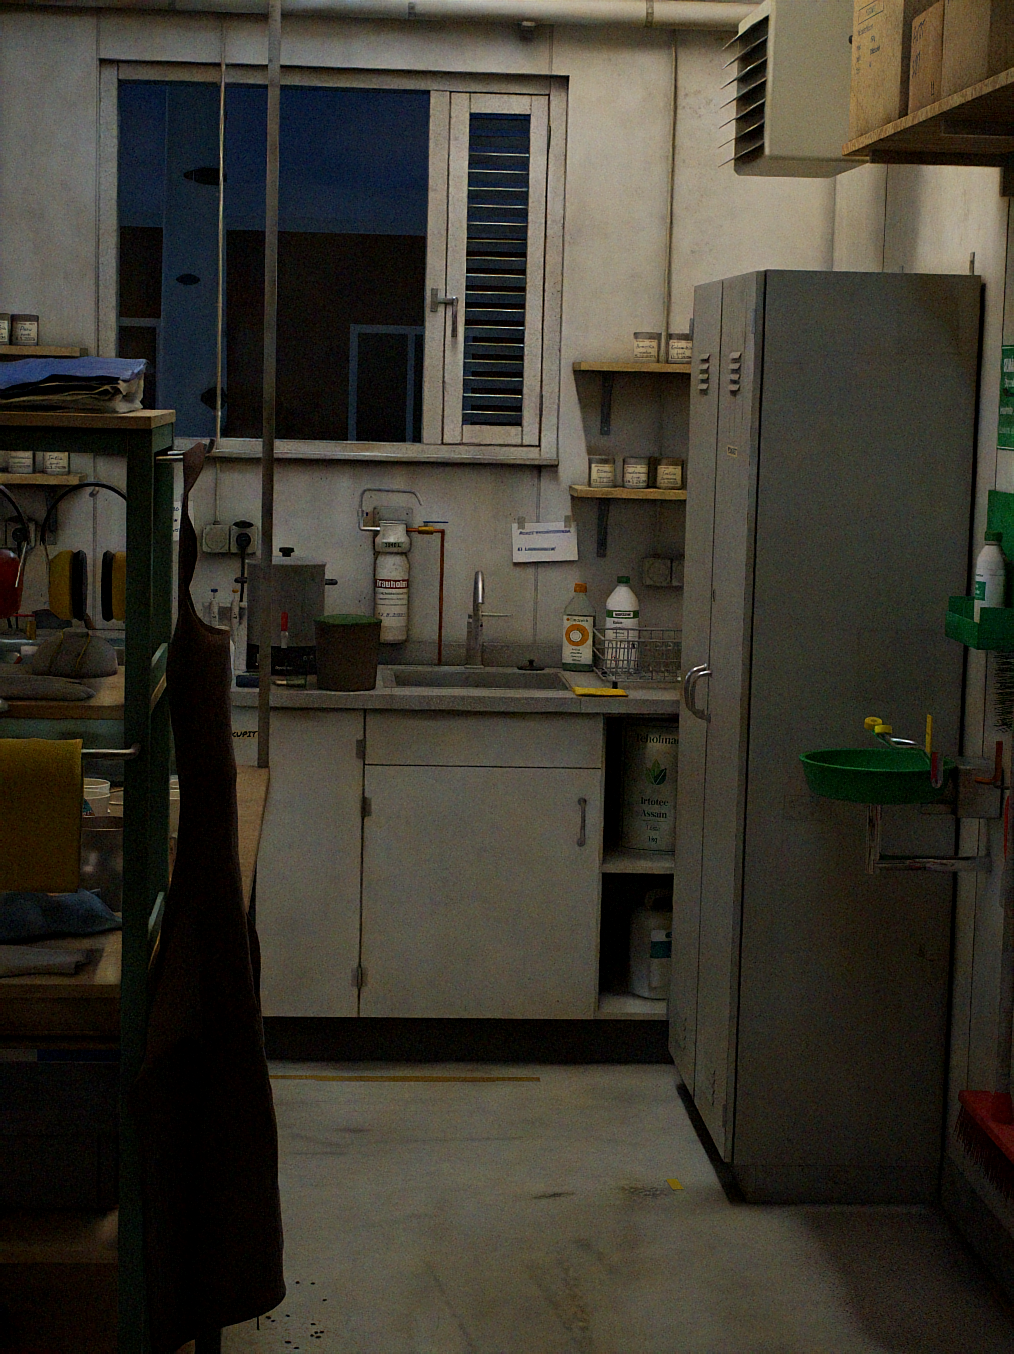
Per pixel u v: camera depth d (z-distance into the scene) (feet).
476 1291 15.805
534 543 22.477
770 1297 15.843
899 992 17.557
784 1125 17.608
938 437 17.149
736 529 17.572
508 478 22.407
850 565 17.206
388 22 21.909
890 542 17.207
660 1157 18.634
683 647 20.095
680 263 22.297
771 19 18.616
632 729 21.516
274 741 20.500
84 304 22.005
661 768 21.428
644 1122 19.503
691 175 22.219
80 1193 10.965
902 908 17.493
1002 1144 14.975
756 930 17.443
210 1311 10.807
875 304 17.023
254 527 22.133
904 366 17.081
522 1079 20.597
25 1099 11.684
